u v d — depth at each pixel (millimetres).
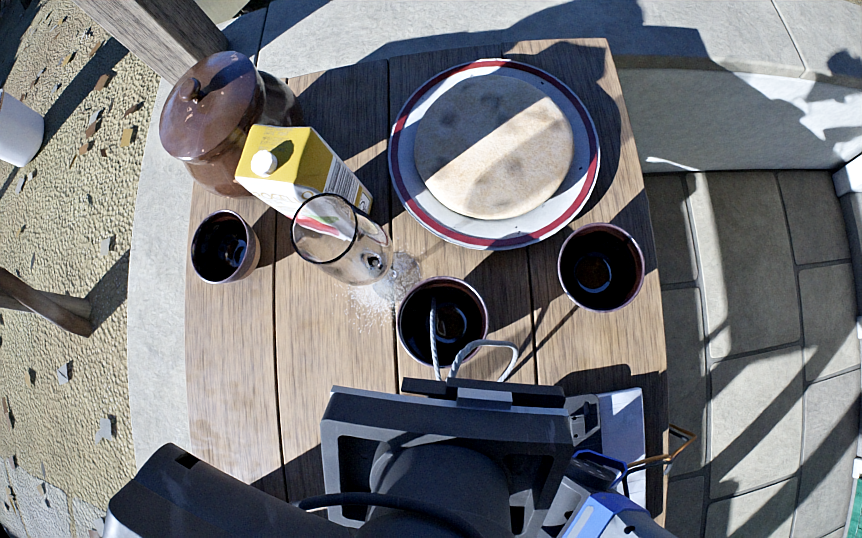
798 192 1175
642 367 461
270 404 517
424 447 163
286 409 513
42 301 1184
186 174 798
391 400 179
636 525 253
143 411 717
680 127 970
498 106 496
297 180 357
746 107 839
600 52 542
